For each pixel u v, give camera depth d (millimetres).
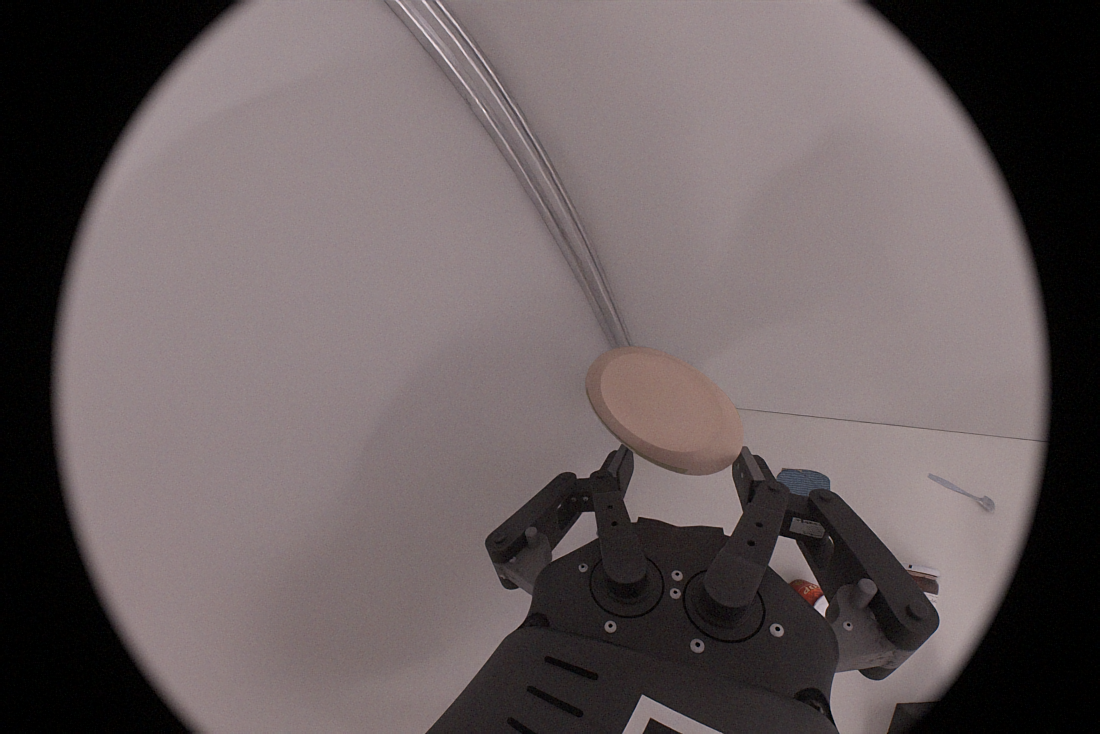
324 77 52
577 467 332
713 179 144
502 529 81
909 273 91
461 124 132
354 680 88
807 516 54
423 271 137
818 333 207
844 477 252
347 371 109
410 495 142
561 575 58
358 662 95
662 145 138
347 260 100
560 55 96
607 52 87
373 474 122
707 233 189
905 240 78
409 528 141
